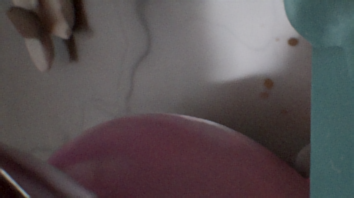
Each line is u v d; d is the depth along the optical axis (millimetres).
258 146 293
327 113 61
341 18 66
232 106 340
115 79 394
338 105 61
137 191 256
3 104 480
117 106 399
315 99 65
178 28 352
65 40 416
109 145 294
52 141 451
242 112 337
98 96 408
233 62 333
